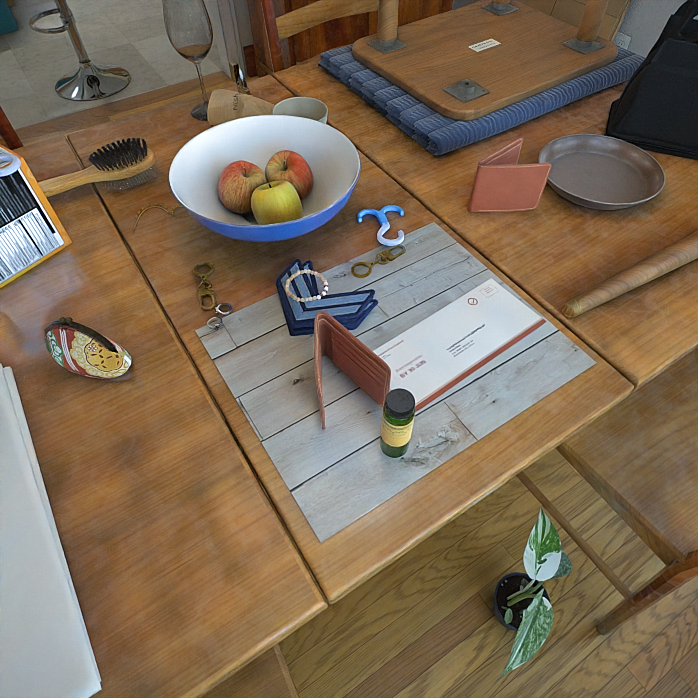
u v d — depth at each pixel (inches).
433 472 22.38
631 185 34.31
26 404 24.54
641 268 28.19
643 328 27.11
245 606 19.14
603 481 34.60
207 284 29.42
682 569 31.77
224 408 24.43
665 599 46.14
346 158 32.00
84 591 19.49
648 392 38.72
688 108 34.60
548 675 42.70
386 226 31.64
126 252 31.01
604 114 40.27
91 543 20.57
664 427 36.92
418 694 41.97
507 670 35.13
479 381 25.13
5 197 27.10
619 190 33.98
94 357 23.80
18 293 28.98
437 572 47.67
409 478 22.12
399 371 25.43
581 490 52.35
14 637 17.70
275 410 24.22
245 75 107.23
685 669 42.89
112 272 29.95
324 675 42.82
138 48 115.63
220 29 99.25
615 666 43.06
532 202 32.63
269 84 43.79
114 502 21.59
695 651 43.67
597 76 41.30
